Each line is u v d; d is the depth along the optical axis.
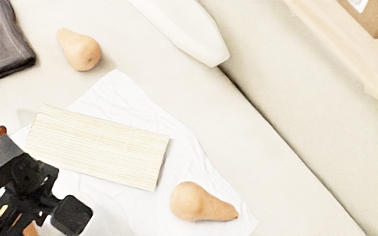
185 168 1.027
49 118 1.023
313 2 0.532
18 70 1.071
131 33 1.166
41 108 1.026
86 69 1.076
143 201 0.981
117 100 1.077
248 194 1.021
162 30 1.018
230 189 1.019
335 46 0.525
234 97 1.124
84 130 1.023
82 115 1.037
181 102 1.099
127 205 0.972
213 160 1.045
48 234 0.920
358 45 0.513
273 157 1.068
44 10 1.163
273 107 1.102
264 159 1.063
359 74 0.517
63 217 0.751
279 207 1.017
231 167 1.043
